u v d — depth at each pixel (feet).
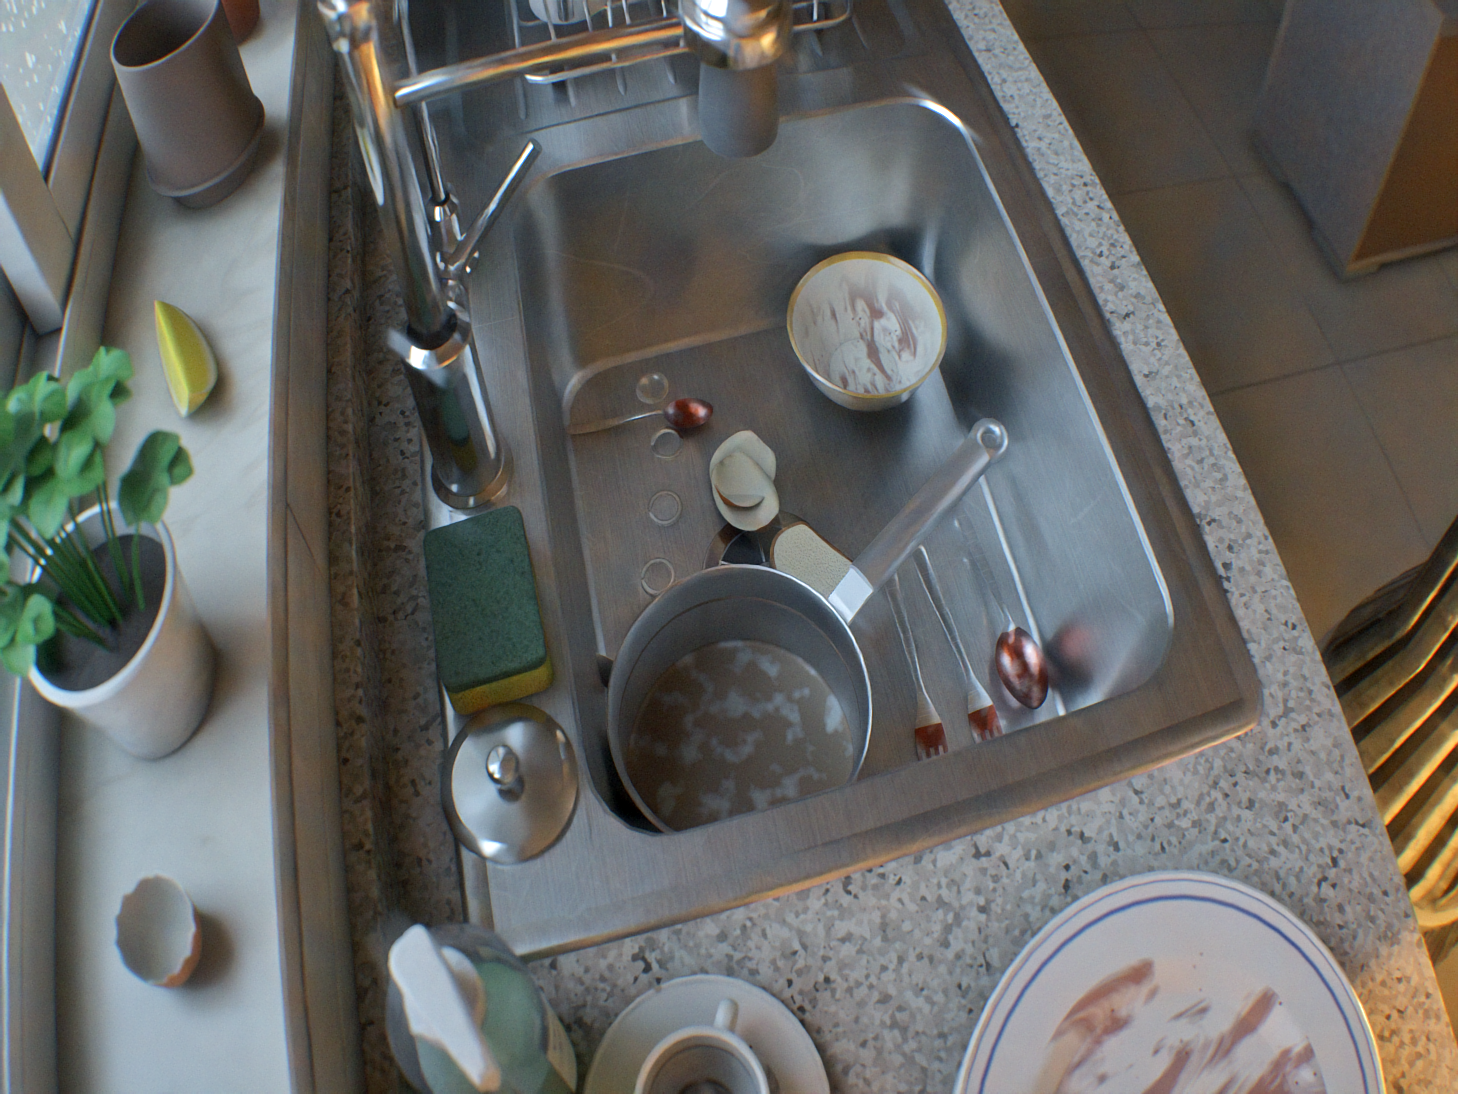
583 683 2.371
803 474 3.169
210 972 1.423
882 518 3.097
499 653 2.089
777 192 3.097
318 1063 1.466
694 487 3.156
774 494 3.079
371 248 2.761
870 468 3.175
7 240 1.674
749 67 1.732
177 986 1.411
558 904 1.971
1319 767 2.049
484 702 2.127
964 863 1.999
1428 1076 1.731
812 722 2.804
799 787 2.724
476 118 3.006
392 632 2.243
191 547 1.757
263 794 1.553
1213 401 6.238
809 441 3.222
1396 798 2.839
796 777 2.737
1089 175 2.838
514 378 2.532
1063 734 2.102
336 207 2.604
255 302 2.014
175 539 1.766
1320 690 2.129
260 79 2.355
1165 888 1.837
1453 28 5.172
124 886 1.478
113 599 1.434
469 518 2.230
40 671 1.405
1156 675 2.154
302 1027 1.447
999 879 1.982
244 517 1.783
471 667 2.075
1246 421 6.168
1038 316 2.656
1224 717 2.098
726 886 1.979
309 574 1.965
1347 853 1.960
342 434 2.274
